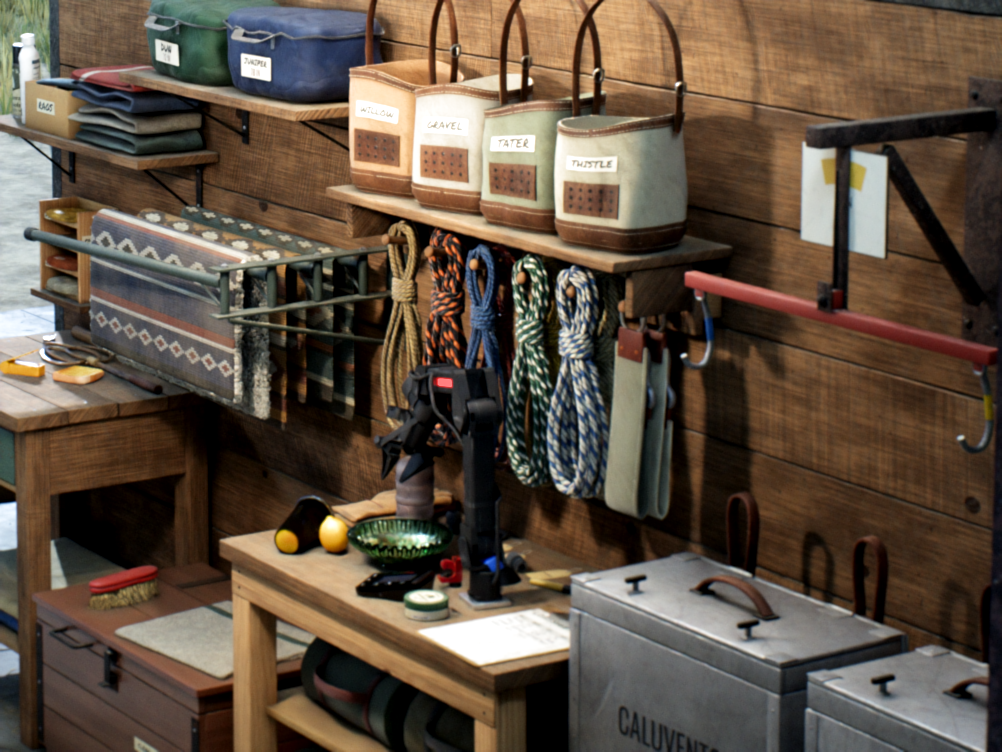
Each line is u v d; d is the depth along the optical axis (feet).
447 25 20.091
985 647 15.420
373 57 20.514
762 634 15.880
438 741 18.030
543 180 17.896
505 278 19.172
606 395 18.132
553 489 19.404
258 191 22.541
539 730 17.745
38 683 22.534
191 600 22.248
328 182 21.625
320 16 20.642
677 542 18.268
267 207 22.438
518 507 19.772
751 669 15.600
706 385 17.900
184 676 20.499
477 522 18.223
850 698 14.922
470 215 18.713
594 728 16.864
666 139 17.264
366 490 21.480
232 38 20.693
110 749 21.530
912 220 16.194
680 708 16.156
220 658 20.777
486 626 17.793
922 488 16.285
